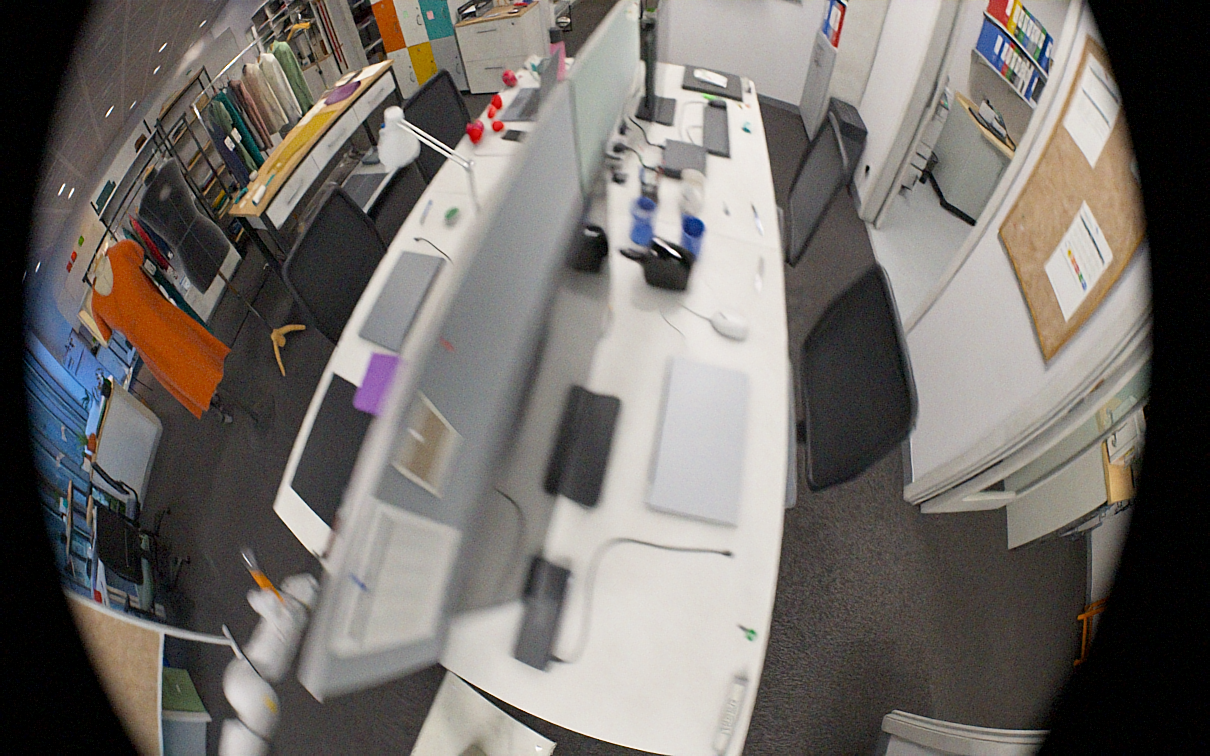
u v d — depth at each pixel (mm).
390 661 401
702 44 2700
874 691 776
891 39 1383
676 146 1235
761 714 886
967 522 980
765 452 732
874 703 745
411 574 469
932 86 1133
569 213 1026
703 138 1301
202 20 2027
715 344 878
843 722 755
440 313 493
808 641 995
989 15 857
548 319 405
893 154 1594
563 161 895
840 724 755
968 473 781
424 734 910
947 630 758
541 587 621
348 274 1182
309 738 778
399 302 1021
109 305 460
